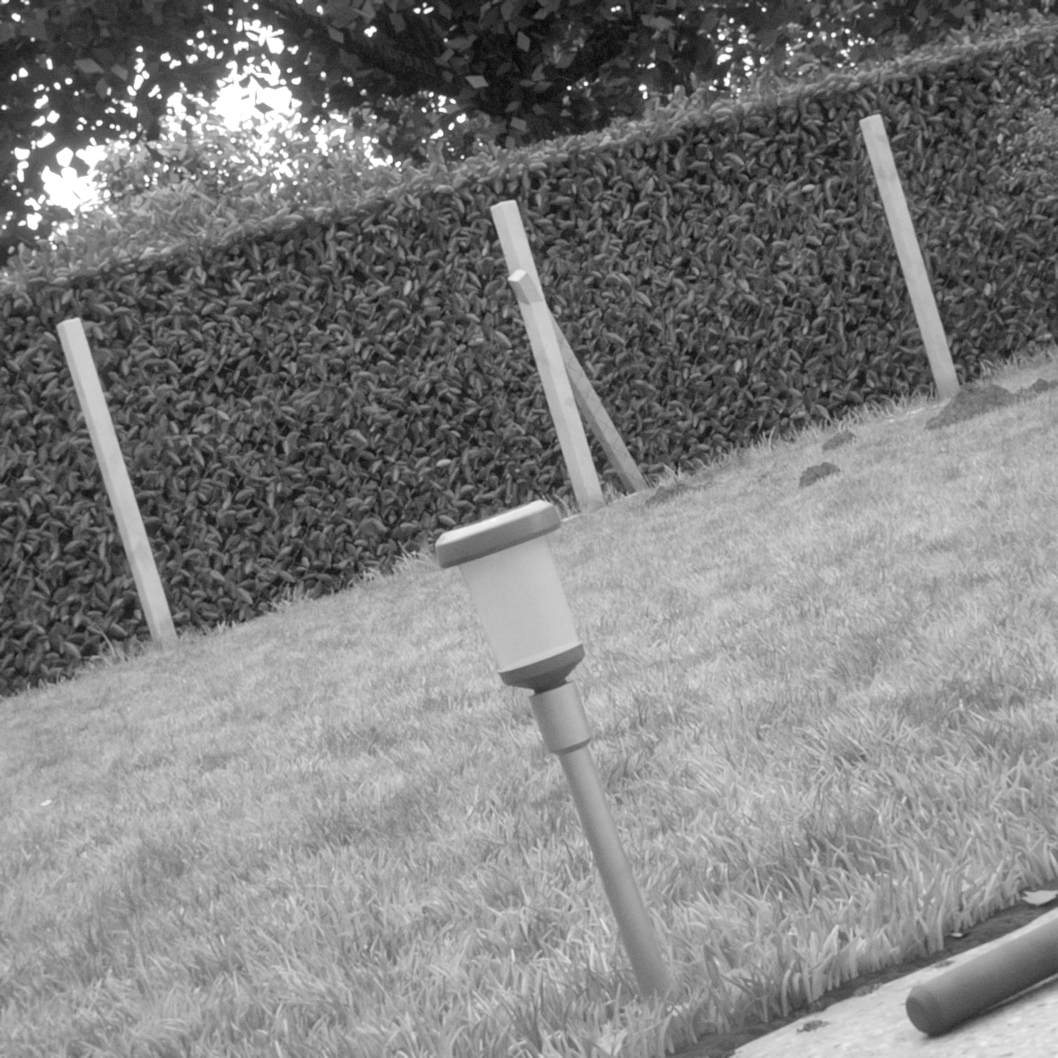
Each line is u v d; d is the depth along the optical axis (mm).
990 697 2889
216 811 4221
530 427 15792
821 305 16891
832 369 16894
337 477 15152
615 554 8518
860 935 1828
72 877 3901
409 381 15421
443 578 10953
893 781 2446
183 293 14822
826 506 7654
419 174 15833
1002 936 1853
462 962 2273
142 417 14649
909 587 4083
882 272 17173
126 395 14569
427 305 15603
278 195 15439
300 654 8291
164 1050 2348
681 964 1965
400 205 15553
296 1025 2204
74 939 3151
